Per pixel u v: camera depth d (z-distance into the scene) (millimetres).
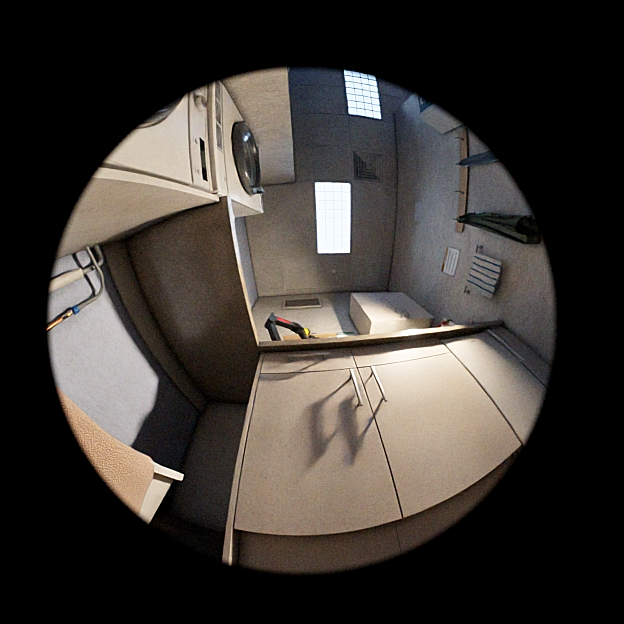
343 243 2480
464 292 1141
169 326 711
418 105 532
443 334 785
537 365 390
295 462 368
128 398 462
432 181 1204
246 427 466
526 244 461
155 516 264
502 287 752
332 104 1181
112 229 267
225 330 731
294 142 1582
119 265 446
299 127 1436
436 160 1001
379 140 1491
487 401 385
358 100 1096
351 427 450
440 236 1385
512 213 492
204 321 700
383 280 2833
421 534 152
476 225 798
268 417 501
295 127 1435
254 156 715
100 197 108
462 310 1243
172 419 712
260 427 468
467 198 861
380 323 1438
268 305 2631
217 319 696
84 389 263
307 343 783
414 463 308
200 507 456
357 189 1990
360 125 1373
